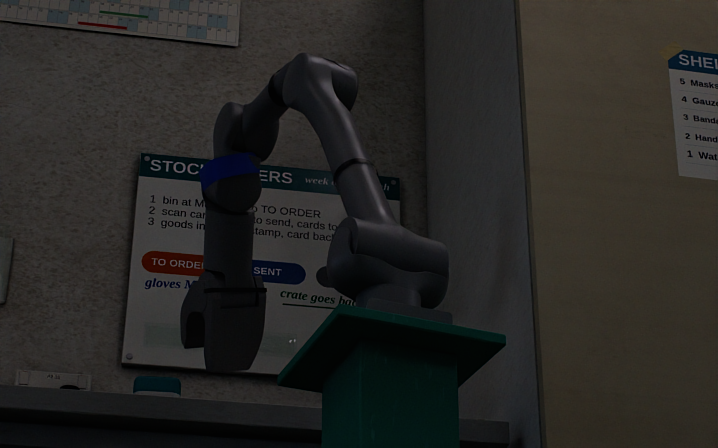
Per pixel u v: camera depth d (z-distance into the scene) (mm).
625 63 2071
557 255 1896
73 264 2439
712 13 2145
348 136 1658
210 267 1977
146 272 2440
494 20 2226
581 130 2001
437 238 2498
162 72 2657
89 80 2621
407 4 2830
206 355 1984
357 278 1460
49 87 2600
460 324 2268
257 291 1993
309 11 2781
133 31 2685
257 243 2502
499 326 2030
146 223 2485
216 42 2704
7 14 2657
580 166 1971
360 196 1567
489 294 2102
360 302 1468
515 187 2012
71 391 1776
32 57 2624
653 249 1926
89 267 2442
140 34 2684
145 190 2515
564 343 1835
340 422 1401
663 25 2118
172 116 2614
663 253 1926
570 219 1927
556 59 2053
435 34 2680
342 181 1605
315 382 1485
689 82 2073
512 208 2018
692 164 2003
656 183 1979
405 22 2808
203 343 2057
